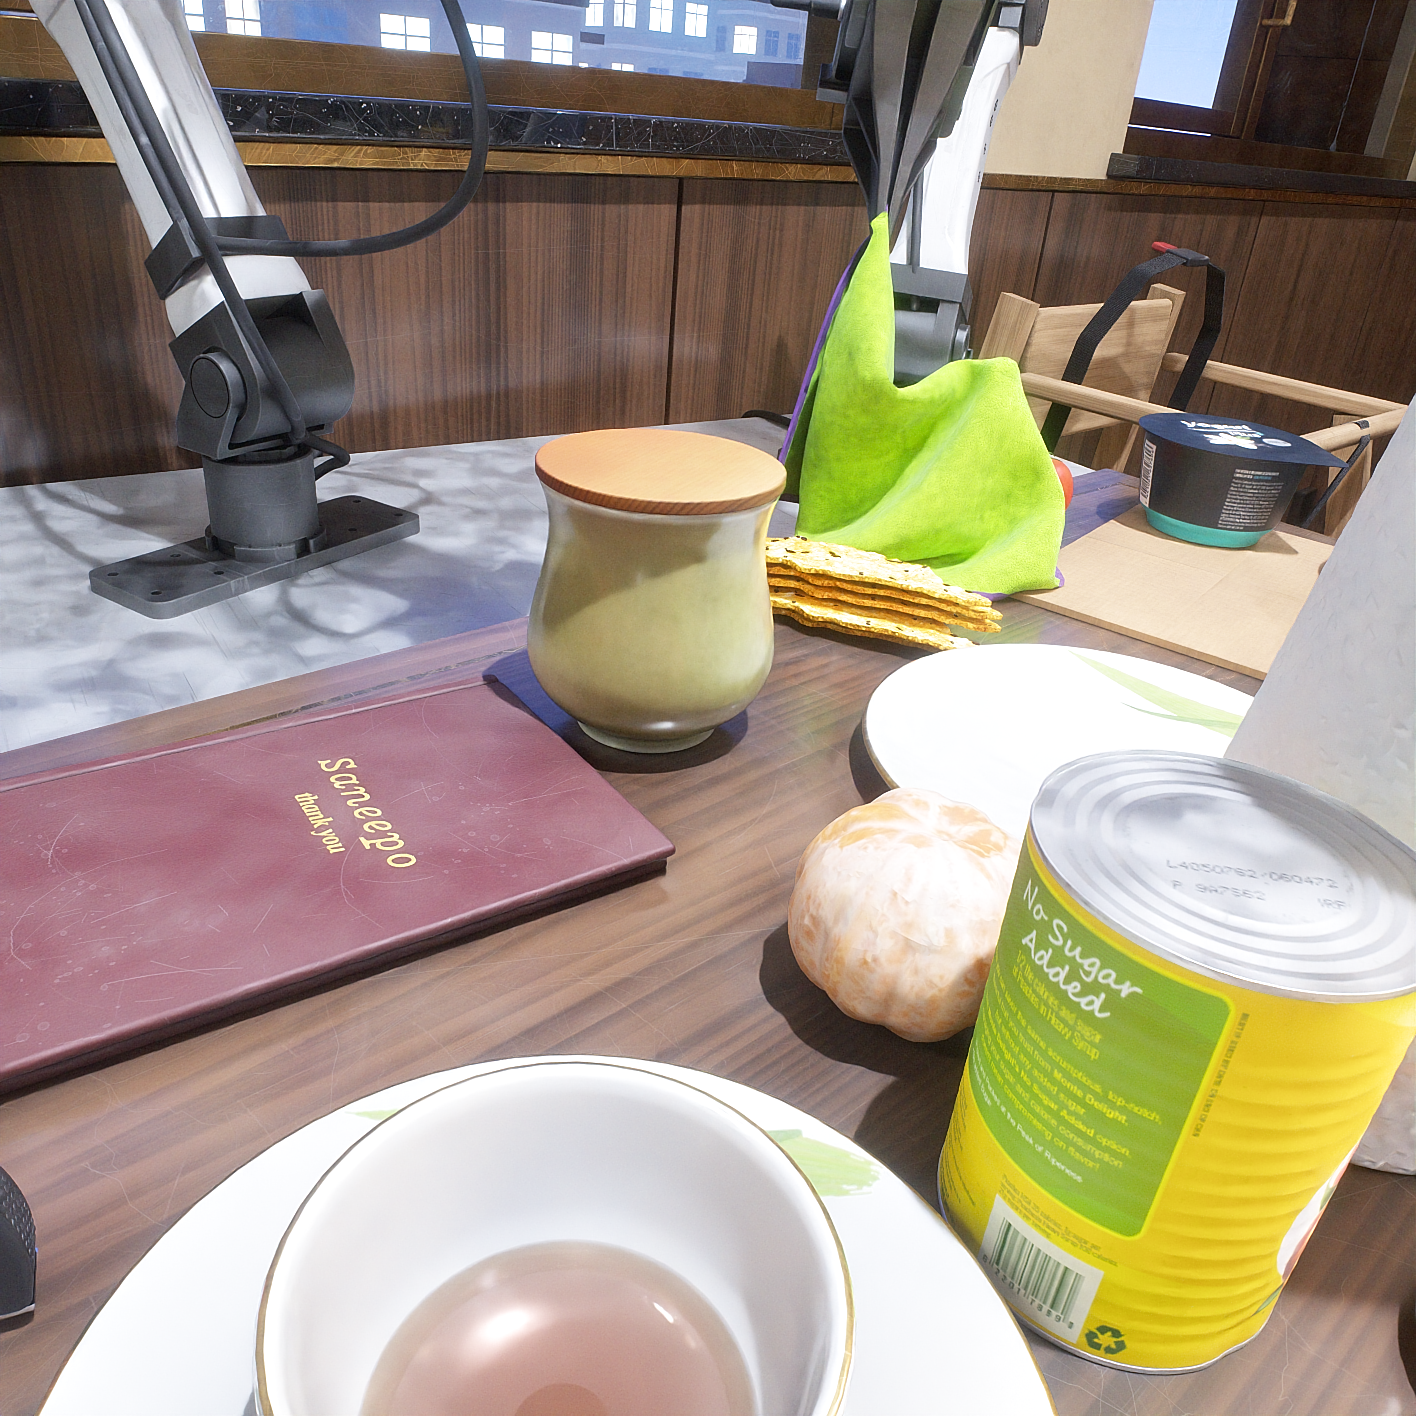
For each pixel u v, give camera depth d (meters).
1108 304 1.242
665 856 0.350
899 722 0.431
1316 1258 0.249
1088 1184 0.207
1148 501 0.688
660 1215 0.209
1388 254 2.295
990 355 1.295
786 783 0.410
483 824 0.352
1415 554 0.215
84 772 0.362
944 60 0.548
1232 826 0.217
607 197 1.020
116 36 0.479
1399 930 0.191
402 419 0.974
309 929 0.303
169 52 0.584
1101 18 1.403
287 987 0.294
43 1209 0.236
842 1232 0.230
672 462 0.396
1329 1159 0.198
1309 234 2.011
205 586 0.626
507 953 0.318
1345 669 0.233
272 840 0.336
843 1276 0.170
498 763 0.384
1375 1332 0.234
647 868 0.353
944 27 0.537
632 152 1.034
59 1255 0.227
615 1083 0.202
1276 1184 0.196
